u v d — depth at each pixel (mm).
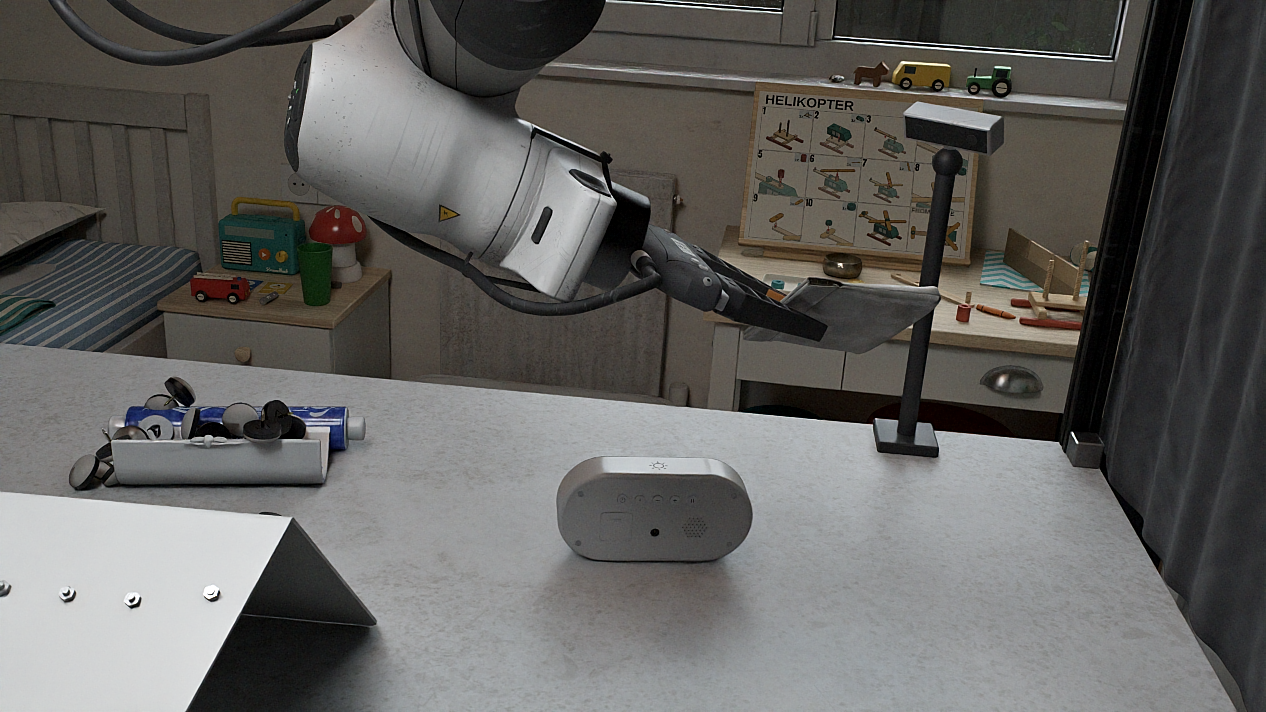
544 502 1076
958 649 901
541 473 1128
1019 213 2470
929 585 983
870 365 2061
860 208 2336
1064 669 885
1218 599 911
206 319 2414
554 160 689
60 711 594
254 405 1233
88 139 2688
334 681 825
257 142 2652
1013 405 2050
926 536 1058
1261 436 863
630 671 854
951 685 859
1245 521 881
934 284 1164
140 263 2597
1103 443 1242
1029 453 1229
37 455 1106
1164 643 924
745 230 2353
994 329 2017
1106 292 1167
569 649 874
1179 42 1078
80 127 2678
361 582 940
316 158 666
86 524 663
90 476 1041
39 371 1282
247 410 1096
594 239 660
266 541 657
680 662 867
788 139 2366
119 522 664
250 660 842
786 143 2365
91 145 2711
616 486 960
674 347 2684
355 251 2711
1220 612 909
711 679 850
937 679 865
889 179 2336
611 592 947
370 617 862
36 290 2430
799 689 845
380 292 2658
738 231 2499
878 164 2342
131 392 1246
